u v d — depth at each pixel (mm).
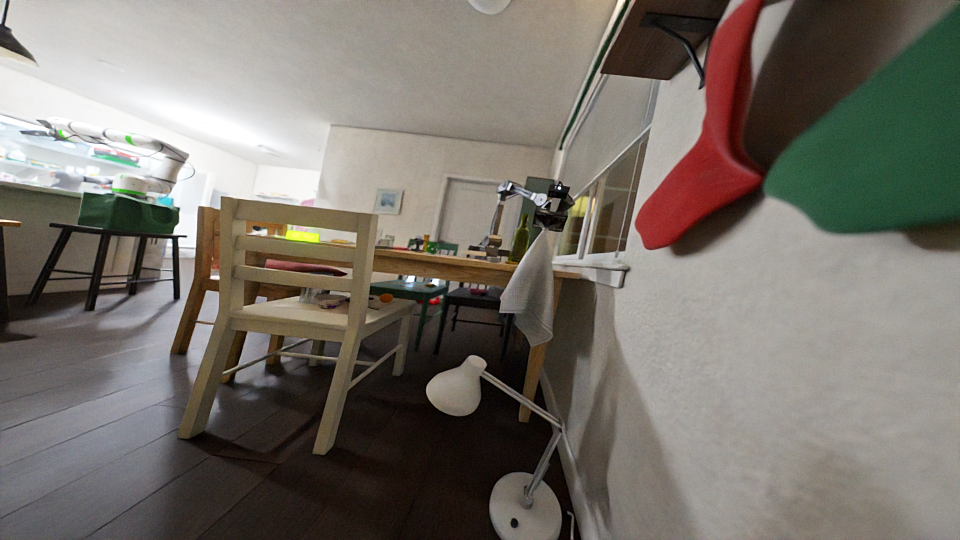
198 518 458
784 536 205
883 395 169
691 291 360
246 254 850
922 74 153
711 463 278
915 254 168
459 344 1507
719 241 330
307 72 2059
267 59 1960
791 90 276
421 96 2200
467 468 634
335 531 463
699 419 305
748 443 245
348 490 542
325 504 508
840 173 181
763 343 251
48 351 930
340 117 2744
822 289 213
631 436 427
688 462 307
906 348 164
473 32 1512
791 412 217
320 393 871
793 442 211
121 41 1951
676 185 376
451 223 2983
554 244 2094
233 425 684
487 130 2651
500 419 845
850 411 183
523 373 1216
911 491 151
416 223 2920
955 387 144
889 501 158
